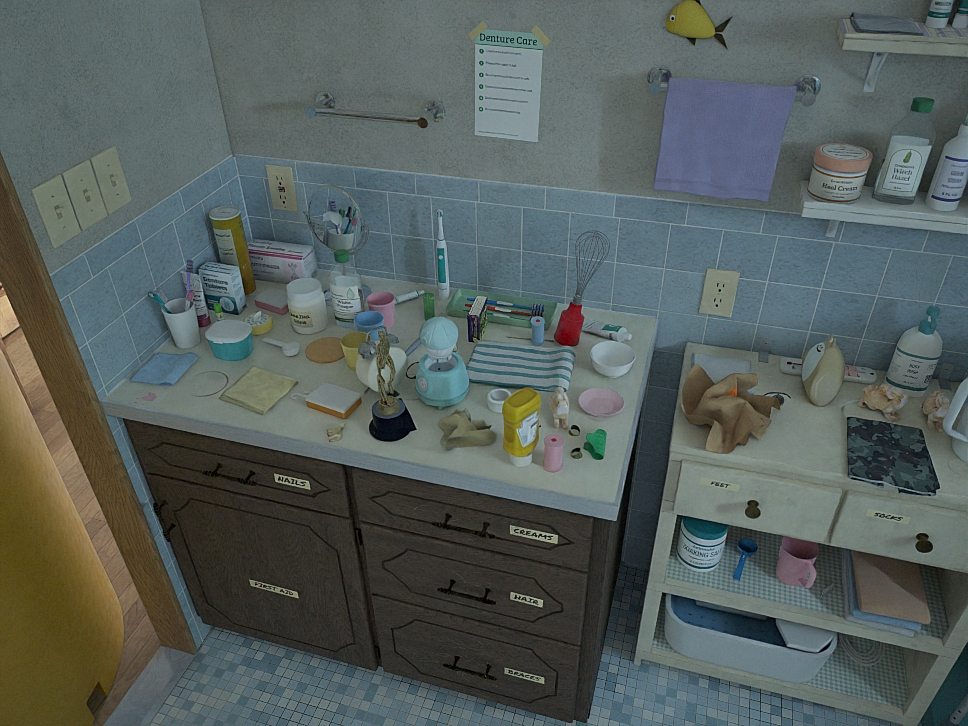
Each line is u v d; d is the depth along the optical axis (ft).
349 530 5.260
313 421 4.967
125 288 5.230
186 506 5.678
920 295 5.189
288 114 5.832
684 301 5.735
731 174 4.842
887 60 4.475
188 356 5.472
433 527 4.974
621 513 5.875
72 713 6.030
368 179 5.933
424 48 5.236
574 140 5.296
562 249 5.785
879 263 5.147
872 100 4.616
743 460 4.875
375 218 6.118
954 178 4.442
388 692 6.478
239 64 5.713
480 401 5.105
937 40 3.945
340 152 5.888
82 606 6.112
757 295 5.536
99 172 4.837
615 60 4.917
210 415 5.034
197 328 5.645
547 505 4.477
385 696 6.450
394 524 5.075
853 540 4.995
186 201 5.696
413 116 5.282
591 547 4.741
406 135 5.645
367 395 5.177
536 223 5.726
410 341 5.688
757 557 6.039
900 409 5.211
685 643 6.219
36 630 5.535
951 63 4.390
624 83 4.982
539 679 5.613
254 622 6.368
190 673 6.651
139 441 5.384
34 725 5.674
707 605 6.592
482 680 5.849
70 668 5.949
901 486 4.619
